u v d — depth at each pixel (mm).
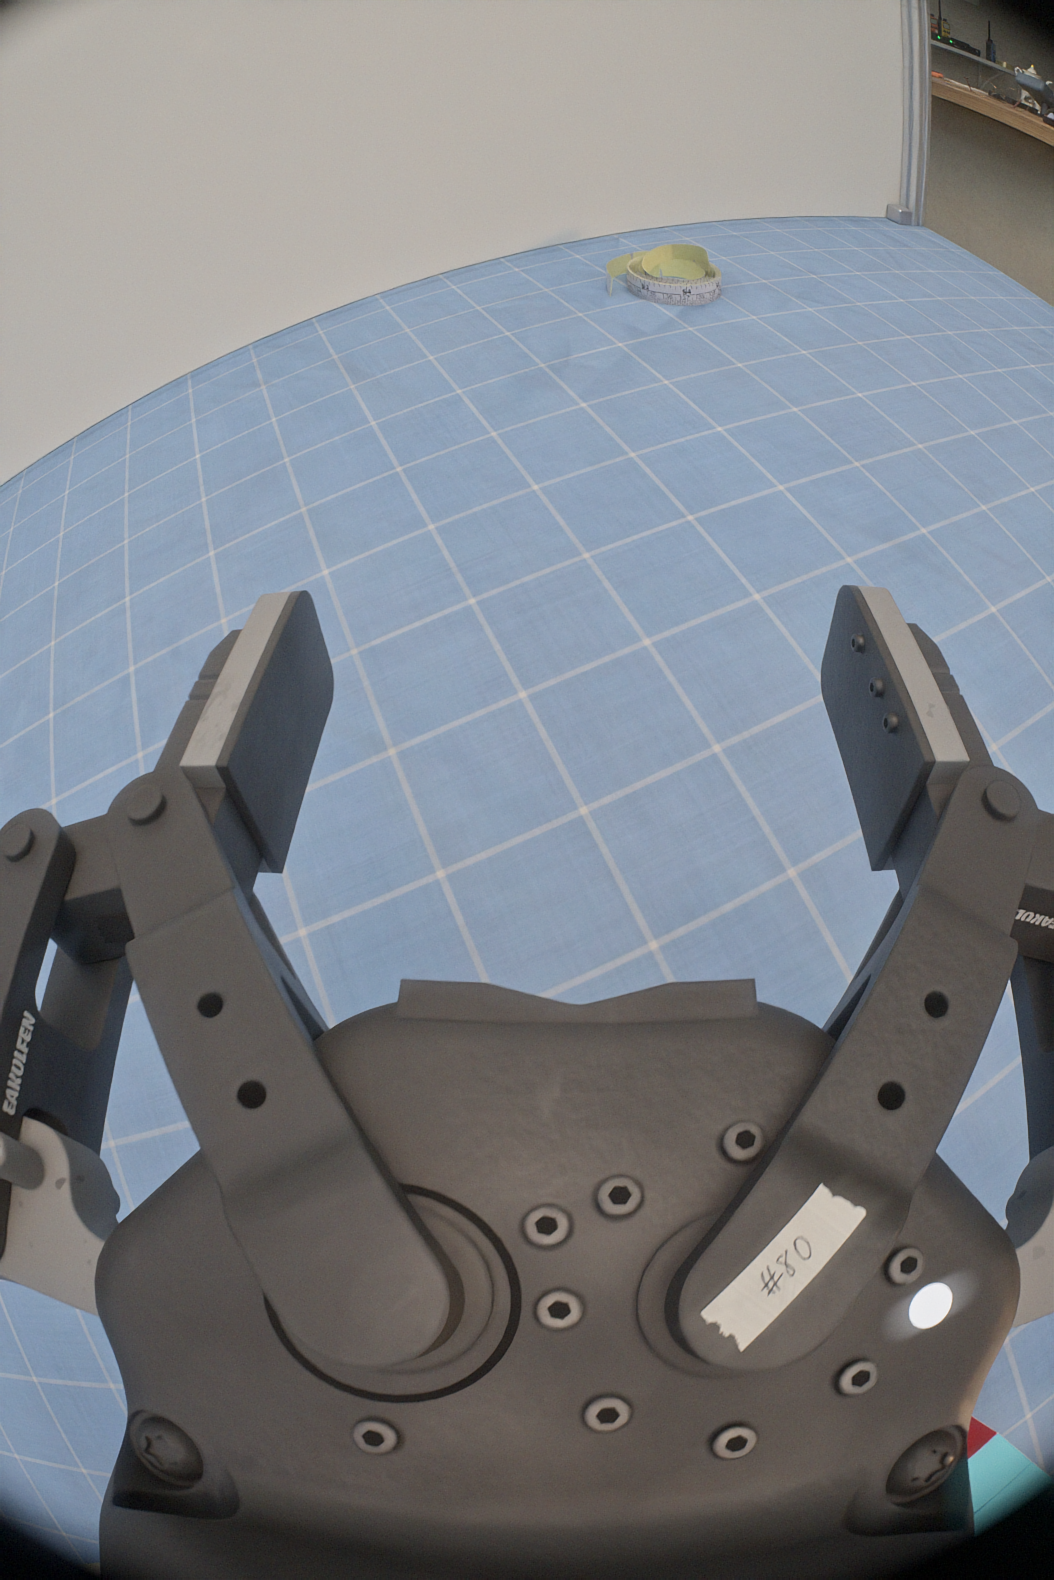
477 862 216
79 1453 116
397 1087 55
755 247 402
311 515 302
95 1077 74
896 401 296
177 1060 51
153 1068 196
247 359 398
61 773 257
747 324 341
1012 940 52
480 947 203
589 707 235
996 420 285
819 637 235
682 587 253
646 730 228
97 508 344
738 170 392
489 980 198
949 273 382
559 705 237
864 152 379
